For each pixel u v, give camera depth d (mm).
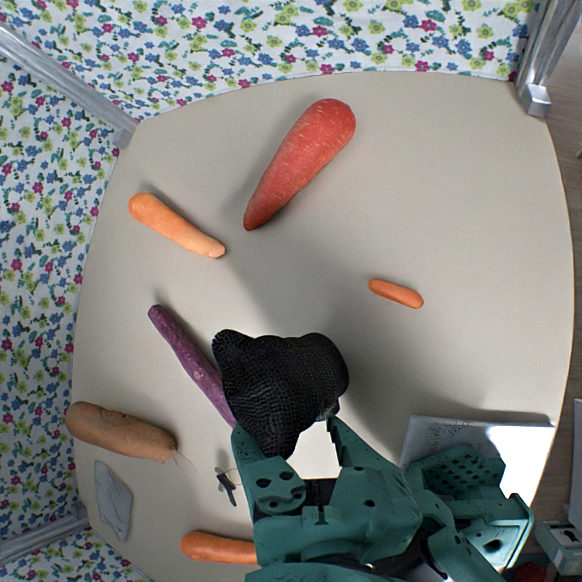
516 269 199
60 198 348
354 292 251
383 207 253
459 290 218
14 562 181
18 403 286
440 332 218
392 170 255
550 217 189
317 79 306
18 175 266
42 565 205
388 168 256
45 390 339
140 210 320
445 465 171
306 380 142
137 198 324
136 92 349
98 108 345
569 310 172
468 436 183
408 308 232
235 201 313
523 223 200
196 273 316
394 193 251
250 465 104
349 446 131
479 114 226
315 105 236
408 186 247
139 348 334
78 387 383
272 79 327
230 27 234
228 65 302
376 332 239
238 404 136
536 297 188
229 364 132
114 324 360
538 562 487
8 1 122
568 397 625
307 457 240
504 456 165
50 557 227
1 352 267
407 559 84
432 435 194
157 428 283
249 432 132
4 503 218
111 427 269
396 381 225
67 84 273
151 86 339
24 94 230
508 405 183
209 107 367
